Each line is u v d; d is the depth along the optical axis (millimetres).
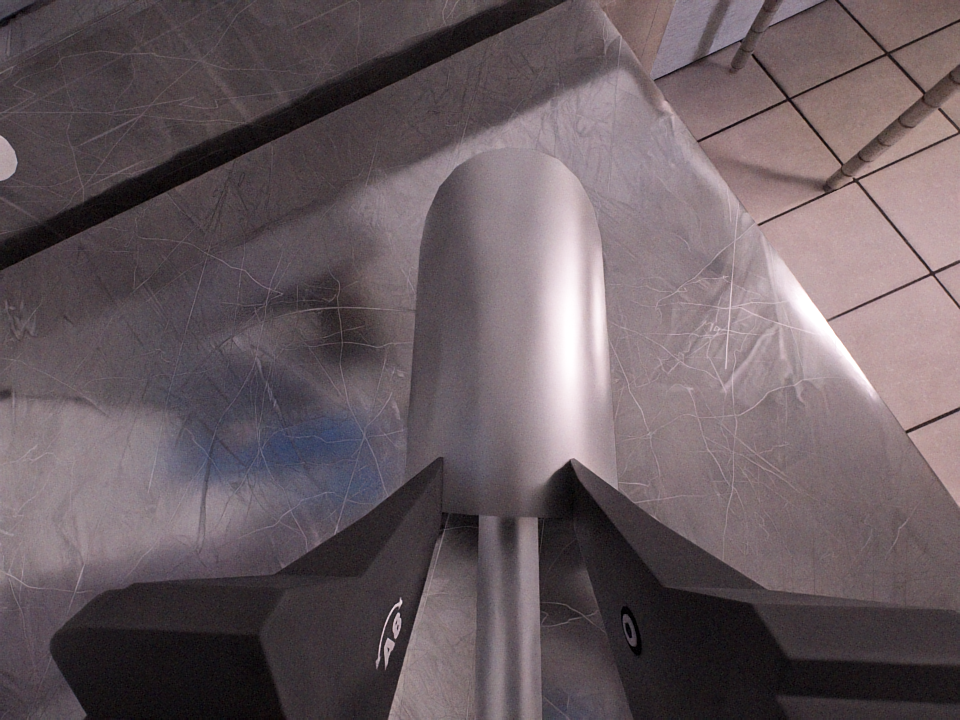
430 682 151
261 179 211
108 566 176
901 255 987
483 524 138
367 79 216
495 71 207
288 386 183
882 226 1008
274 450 178
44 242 225
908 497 144
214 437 183
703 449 156
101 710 51
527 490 113
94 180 206
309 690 54
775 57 1147
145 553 175
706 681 54
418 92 210
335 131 211
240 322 194
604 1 231
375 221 197
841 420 153
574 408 123
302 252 198
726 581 64
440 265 144
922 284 967
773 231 1039
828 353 158
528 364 123
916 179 1023
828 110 1093
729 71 1156
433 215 156
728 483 153
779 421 155
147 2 152
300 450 176
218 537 172
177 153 210
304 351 186
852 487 147
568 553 154
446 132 203
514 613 129
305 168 209
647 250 176
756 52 1158
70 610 173
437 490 111
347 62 204
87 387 196
